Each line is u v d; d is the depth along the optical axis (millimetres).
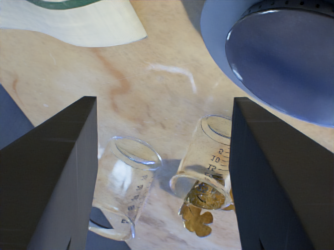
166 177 691
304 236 80
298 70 480
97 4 516
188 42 540
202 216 703
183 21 525
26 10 552
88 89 627
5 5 566
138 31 536
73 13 523
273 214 92
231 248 751
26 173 90
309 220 82
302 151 96
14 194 86
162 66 571
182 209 682
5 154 94
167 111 612
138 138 657
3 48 625
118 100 624
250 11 469
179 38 540
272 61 482
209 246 763
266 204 95
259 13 456
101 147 690
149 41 554
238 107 108
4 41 617
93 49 584
